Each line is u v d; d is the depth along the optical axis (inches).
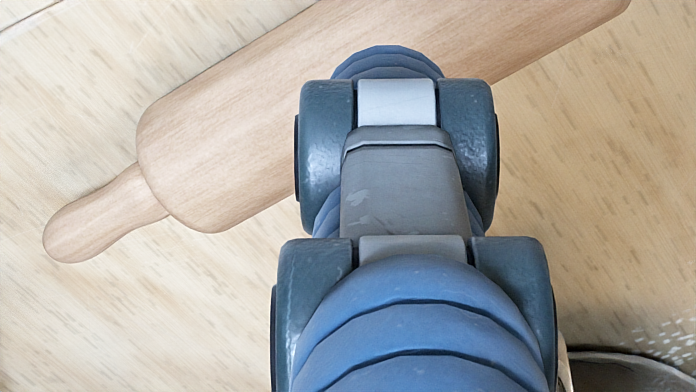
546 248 19.04
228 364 20.70
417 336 3.26
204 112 15.55
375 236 4.01
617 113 17.30
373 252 3.88
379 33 14.55
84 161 17.67
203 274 19.26
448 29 14.28
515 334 3.48
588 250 19.09
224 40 16.34
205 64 16.59
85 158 17.64
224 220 16.12
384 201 4.52
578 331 20.34
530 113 17.27
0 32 16.23
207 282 19.38
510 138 17.56
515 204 18.41
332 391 3.19
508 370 3.26
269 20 16.14
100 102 16.98
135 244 18.79
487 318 3.41
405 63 6.64
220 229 16.32
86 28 16.16
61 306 19.68
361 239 3.99
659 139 17.63
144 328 20.06
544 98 17.09
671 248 19.10
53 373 20.77
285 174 15.55
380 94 5.39
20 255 18.90
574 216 18.60
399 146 5.04
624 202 18.43
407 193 4.58
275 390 3.90
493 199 5.36
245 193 15.74
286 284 3.79
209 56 16.50
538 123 17.39
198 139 15.56
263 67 15.24
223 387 21.10
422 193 4.58
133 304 19.68
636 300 19.88
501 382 3.15
